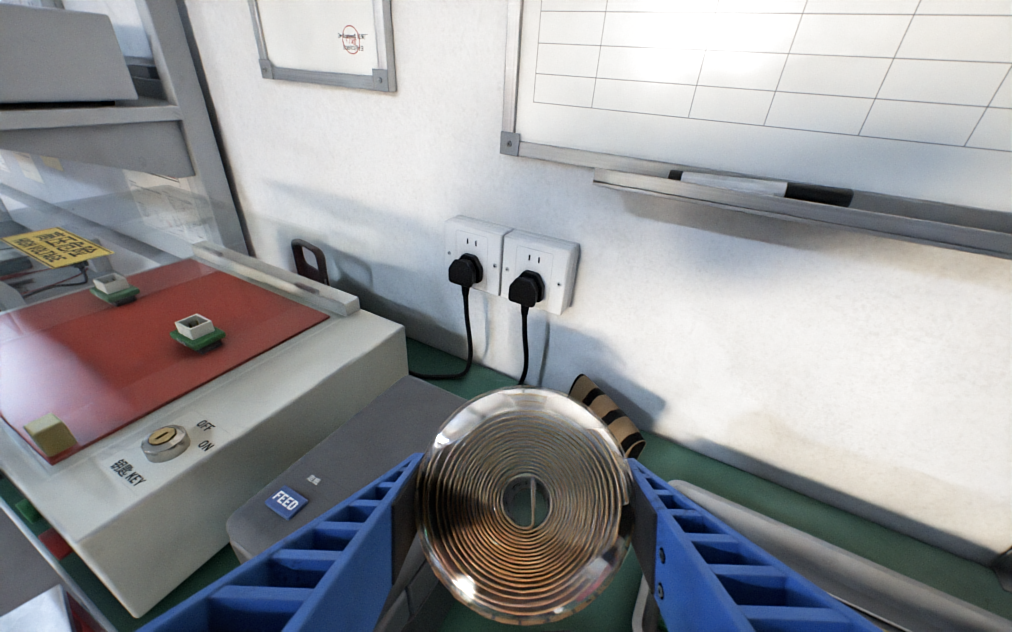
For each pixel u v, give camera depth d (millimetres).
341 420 470
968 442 385
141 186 873
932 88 294
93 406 372
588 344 542
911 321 366
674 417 527
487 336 624
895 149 316
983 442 379
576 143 429
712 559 93
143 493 308
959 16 274
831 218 305
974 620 354
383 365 509
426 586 283
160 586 335
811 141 338
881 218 291
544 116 433
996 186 299
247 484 382
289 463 420
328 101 575
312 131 615
